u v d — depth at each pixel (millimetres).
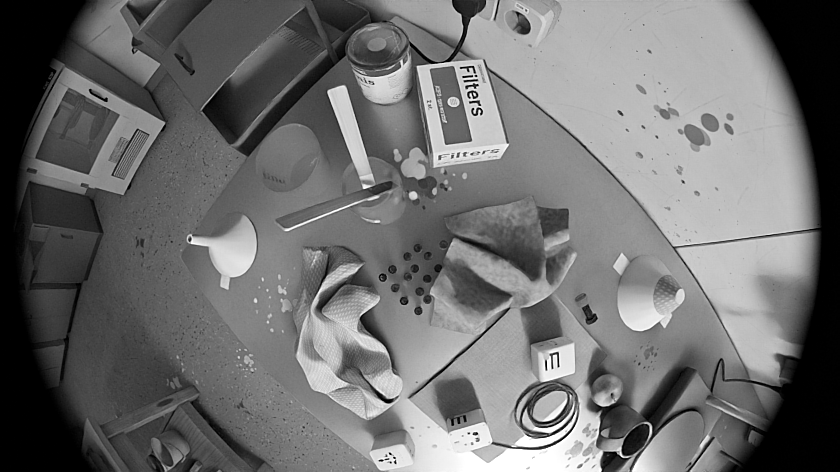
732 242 307
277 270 504
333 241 503
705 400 373
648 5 187
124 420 738
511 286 454
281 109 607
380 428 465
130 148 1350
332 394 472
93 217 1485
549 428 447
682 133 285
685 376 406
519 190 495
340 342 467
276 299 498
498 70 517
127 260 1496
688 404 378
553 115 510
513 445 447
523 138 504
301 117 532
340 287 484
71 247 1223
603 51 299
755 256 266
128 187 1536
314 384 466
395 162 511
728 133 211
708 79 191
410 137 515
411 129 516
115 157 1263
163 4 653
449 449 454
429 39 536
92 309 1488
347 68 538
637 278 437
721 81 176
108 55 1051
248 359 1381
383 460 413
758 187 206
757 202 219
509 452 446
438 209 499
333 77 537
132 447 674
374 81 444
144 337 1430
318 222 508
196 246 519
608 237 478
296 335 490
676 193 377
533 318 468
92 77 808
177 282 1450
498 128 436
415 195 503
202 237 416
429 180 505
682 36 182
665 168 364
